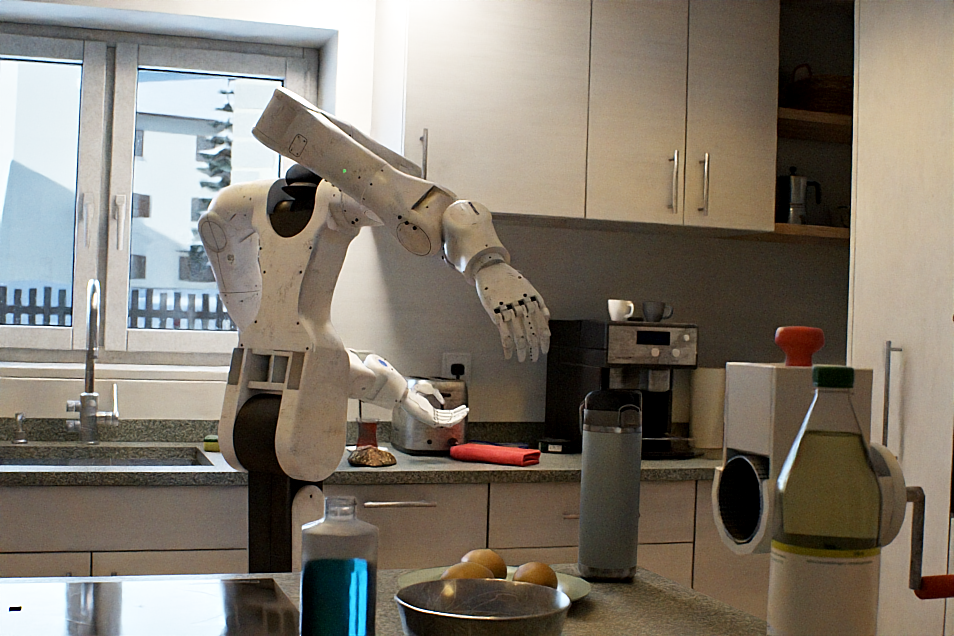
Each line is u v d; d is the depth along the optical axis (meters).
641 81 3.278
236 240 2.487
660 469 3.007
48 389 3.136
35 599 1.400
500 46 3.147
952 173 2.748
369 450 2.865
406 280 3.442
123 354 3.441
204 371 3.269
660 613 1.472
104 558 2.613
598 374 3.185
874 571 0.967
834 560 0.953
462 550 2.877
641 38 3.276
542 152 3.190
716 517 1.177
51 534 2.577
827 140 3.848
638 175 3.280
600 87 3.240
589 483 1.651
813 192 3.869
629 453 1.642
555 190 3.203
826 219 3.887
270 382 2.311
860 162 3.081
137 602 1.412
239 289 2.526
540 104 3.186
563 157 3.209
